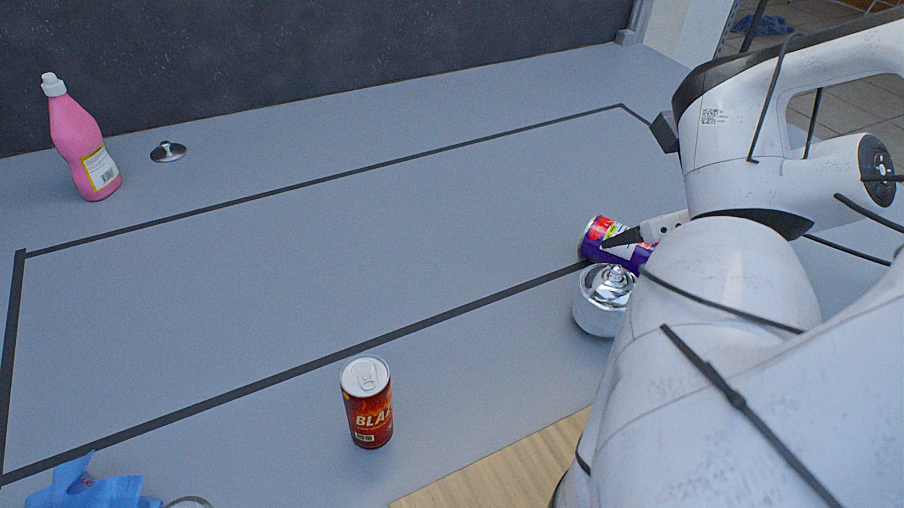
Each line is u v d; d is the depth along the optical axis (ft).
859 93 10.336
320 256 2.823
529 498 1.881
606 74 4.630
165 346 2.362
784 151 1.574
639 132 3.908
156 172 3.329
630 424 0.804
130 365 2.282
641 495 0.716
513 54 4.745
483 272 2.778
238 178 3.312
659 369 0.847
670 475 0.707
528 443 2.034
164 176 3.301
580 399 2.240
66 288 2.592
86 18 3.163
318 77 4.066
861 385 0.635
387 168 3.449
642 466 0.741
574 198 3.281
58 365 2.268
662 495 0.697
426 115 3.980
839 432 0.634
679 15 5.806
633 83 4.517
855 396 0.636
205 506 1.846
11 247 2.789
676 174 3.518
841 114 9.644
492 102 4.169
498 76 4.520
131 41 3.349
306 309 2.551
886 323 0.645
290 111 3.954
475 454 2.046
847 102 10.020
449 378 2.295
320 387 2.239
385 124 3.861
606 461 0.808
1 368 2.244
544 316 2.571
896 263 0.698
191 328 2.441
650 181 3.447
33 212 3.005
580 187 3.369
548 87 4.400
